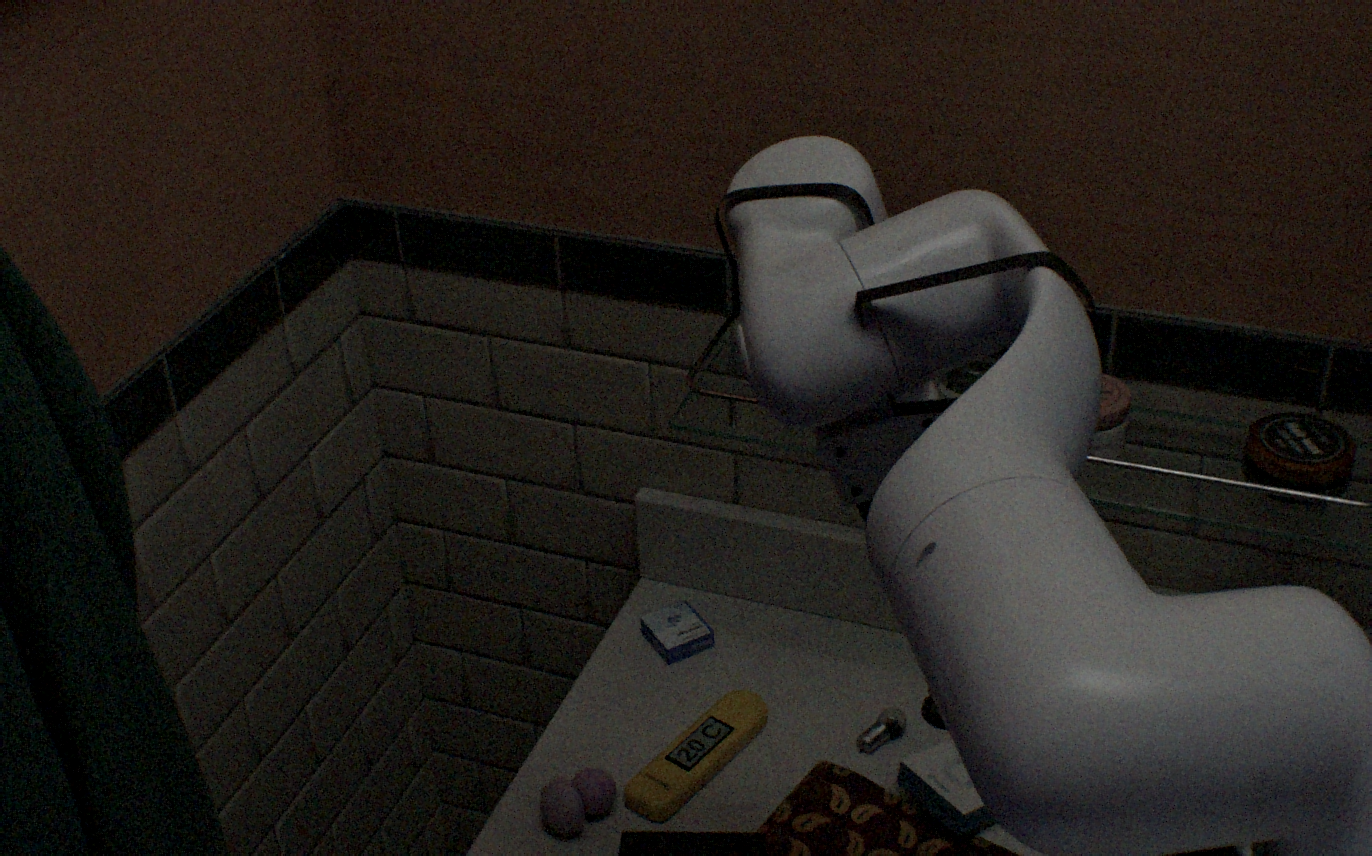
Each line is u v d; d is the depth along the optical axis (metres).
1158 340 1.258
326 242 1.455
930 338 0.746
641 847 1.236
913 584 0.613
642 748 1.371
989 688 0.558
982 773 0.557
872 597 1.465
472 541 1.641
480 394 1.538
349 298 1.513
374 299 1.524
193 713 1.390
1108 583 0.573
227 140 1.321
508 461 1.568
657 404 1.468
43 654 0.964
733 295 1.376
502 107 1.378
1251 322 1.237
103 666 1.000
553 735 1.388
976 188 1.262
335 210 1.464
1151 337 1.258
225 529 1.389
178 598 1.343
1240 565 1.337
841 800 1.305
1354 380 1.217
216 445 1.358
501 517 1.609
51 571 0.943
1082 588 0.568
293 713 1.539
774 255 0.778
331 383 1.509
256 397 1.400
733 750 1.349
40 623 0.952
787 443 1.267
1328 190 1.166
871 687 1.419
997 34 1.194
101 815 1.028
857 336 0.742
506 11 1.330
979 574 0.587
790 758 1.354
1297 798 0.549
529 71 1.351
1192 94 1.165
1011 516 0.600
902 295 0.741
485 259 1.450
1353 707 0.547
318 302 1.465
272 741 1.513
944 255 0.741
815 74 1.261
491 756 1.801
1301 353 1.222
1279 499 1.176
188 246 1.297
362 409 1.566
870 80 1.248
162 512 1.306
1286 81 1.138
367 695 1.668
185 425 1.314
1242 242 1.208
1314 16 1.109
